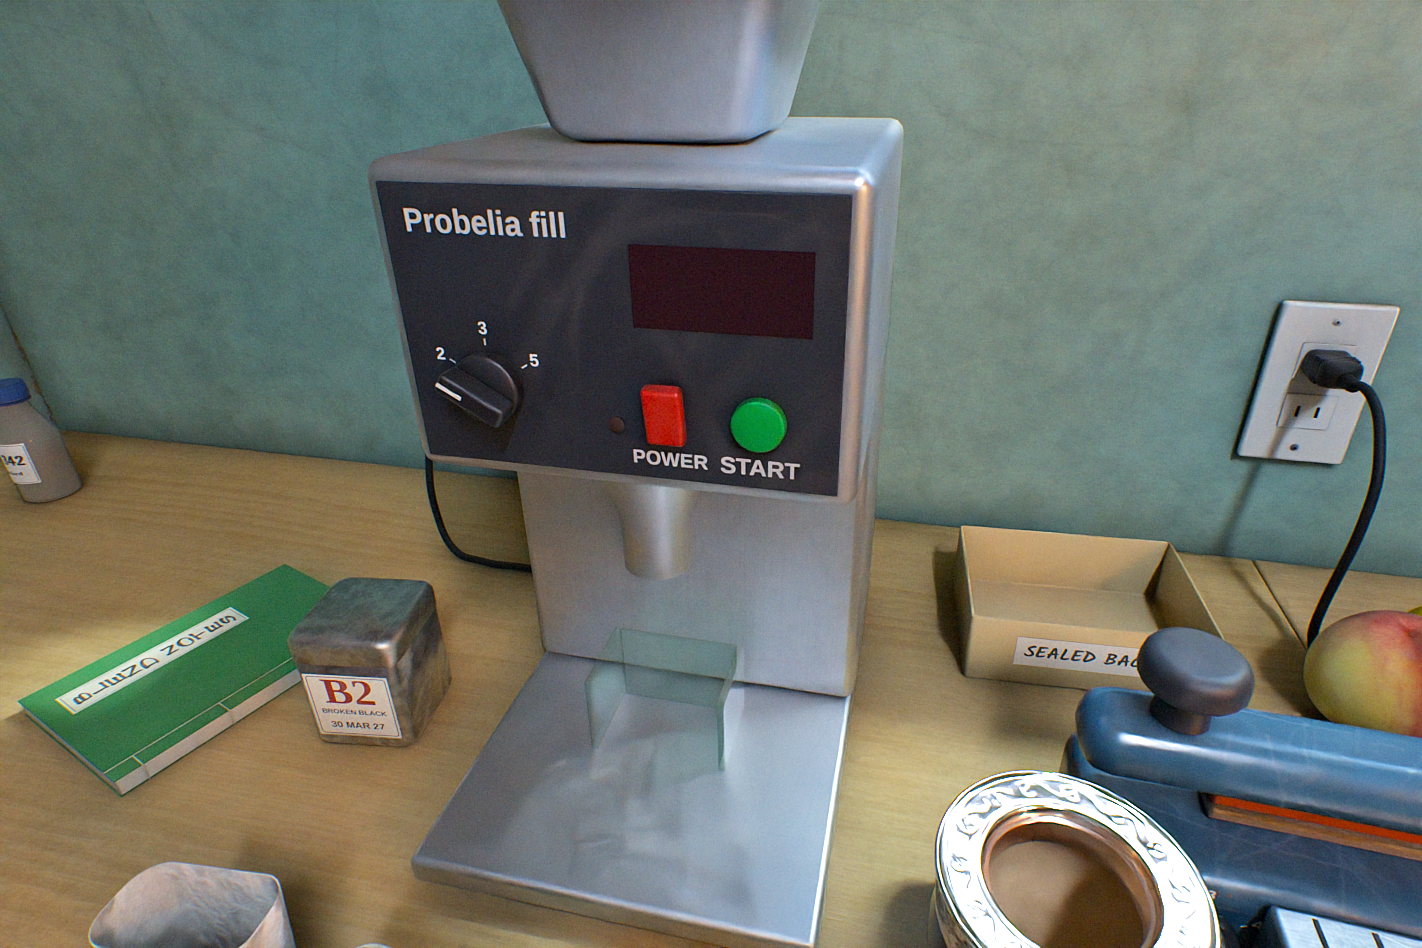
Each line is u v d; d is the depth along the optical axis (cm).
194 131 69.2
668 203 28.8
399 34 61.7
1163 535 66.0
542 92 33.3
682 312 30.5
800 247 28.5
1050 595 60.1
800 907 36.6
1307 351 56.4
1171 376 60.2
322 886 40.1
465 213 30.7
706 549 45.3
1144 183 54.9
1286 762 32.9
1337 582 51.6
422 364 34.2
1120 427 62.8
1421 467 59.2
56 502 74.2
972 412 64.9
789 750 44.7
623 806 41.5
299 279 73.5
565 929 38.0
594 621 49.6
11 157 74.5
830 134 37.5
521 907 39.0
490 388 32.9
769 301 29.6
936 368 64.0
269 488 76.2
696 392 31.9
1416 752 33.0
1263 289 56.2
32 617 59.3
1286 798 32.9
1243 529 64.2
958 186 57.7
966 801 31.9
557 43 31.7
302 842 42.3
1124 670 50.5
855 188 27.4
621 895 37.2
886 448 68.0
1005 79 54.0
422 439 36.3
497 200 30.2
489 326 32.7
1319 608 53.0
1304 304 55.3
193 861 41.4
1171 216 55.5
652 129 33.2
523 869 38.4
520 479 46.1
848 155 30.4
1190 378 60.0
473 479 77.5
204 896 33.3
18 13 68.0
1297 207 53.6
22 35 68.8
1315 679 47.7
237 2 63.4
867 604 59.9
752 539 44.3
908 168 57.9
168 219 73.8
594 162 29.5
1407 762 32.5
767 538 44.1
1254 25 49.8
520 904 39.1
